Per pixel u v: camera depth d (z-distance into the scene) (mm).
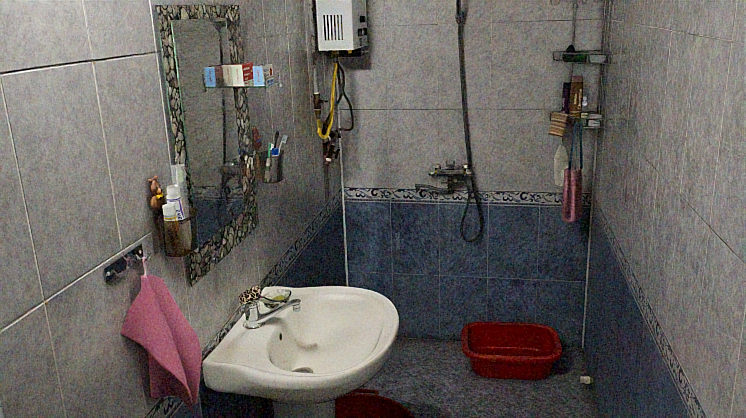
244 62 2007
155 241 1550
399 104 3232
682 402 1646
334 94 2940
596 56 2818
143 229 1498
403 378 3226
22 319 1124
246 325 2019
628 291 2323
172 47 1590
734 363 1302
